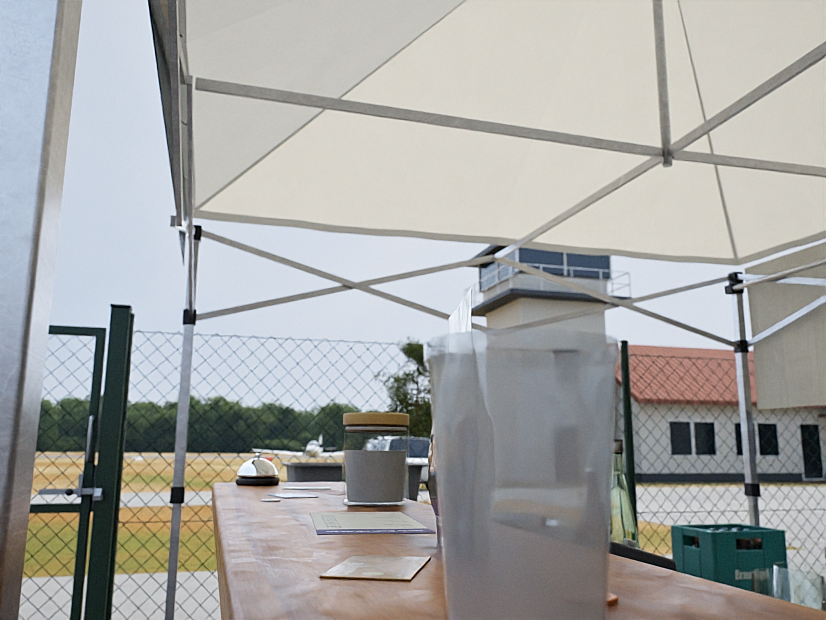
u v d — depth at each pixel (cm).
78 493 302.6
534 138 213.8
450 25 279.9
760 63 287.9
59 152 38.3
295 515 79.7
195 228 322.1
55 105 36.8
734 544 321.4
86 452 305.0
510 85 301.8
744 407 385.5
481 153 324.4
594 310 373.3
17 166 35.4
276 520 74.2
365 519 75.3
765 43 279.3
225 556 50.9
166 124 178.9
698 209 369.6
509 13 279.5
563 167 337.1
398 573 42.9
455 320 63.4
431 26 279.5
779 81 180.7
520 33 285.8
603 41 293.9
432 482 56.6
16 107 35.8
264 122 270.4
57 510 302.6
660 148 225.1
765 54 283.2
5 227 34.7
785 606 35.4
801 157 315.4
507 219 356.8
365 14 233.3
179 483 302.0
